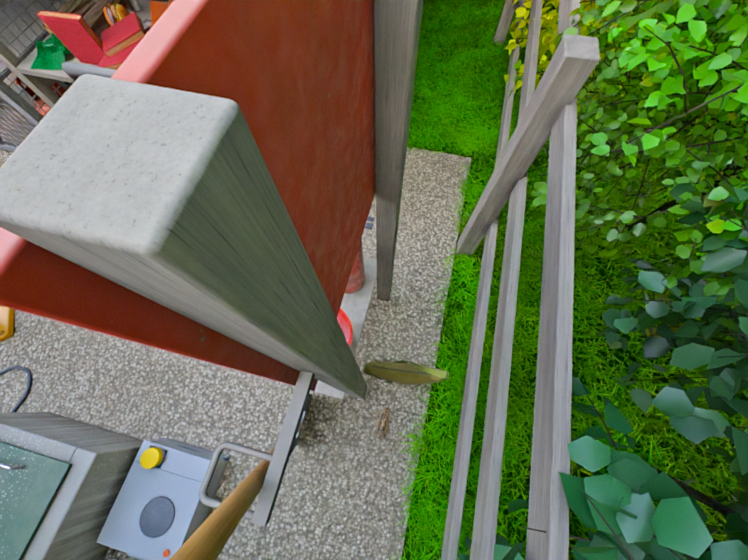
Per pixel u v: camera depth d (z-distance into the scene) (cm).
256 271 16.6
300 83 31.5
